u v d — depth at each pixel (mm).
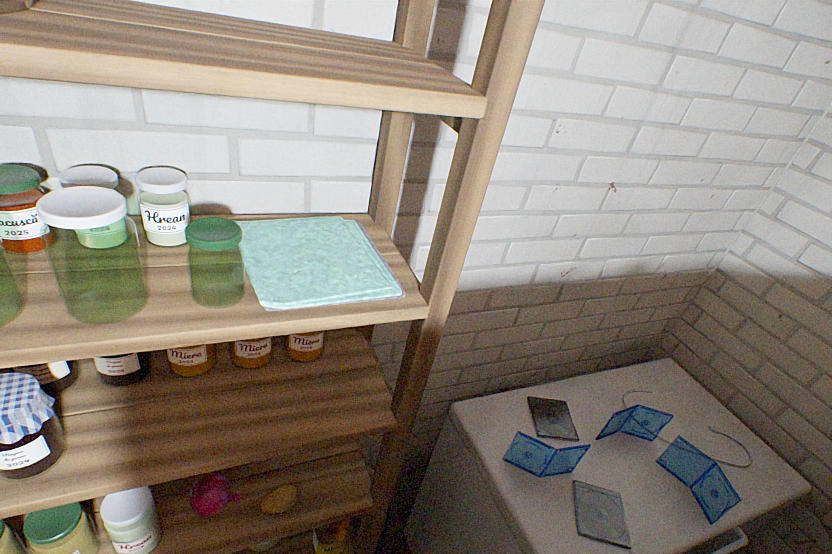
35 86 590
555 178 1032
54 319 519
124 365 756
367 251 738
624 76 930
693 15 900
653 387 1541
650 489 1204
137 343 525
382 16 692
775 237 1394
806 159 1305
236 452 732
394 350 1195
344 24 679
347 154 806
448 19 731
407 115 745
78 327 517
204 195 758
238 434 759
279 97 419
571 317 1417
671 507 1172
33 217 575
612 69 908
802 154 1313
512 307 1275
